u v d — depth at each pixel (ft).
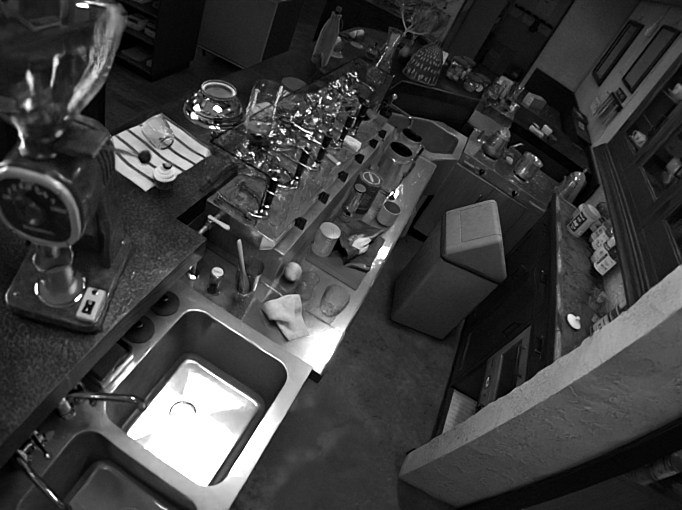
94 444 2.970
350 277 4.817
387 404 6.917
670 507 4.377
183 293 3.820
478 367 6.674
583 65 12.897
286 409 3.478
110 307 2.731
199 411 3.991
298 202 4.240
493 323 7.164
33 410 2.087
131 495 3.217
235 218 3.789
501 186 8.319
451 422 6.757
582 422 3.816
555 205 7.068
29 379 2.186
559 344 4.626
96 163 2.078
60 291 2.510
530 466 4.610
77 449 2.799
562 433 4.017
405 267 8.524
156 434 3.672
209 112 4.352
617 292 5.539
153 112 4.271
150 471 2.745
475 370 6.745
